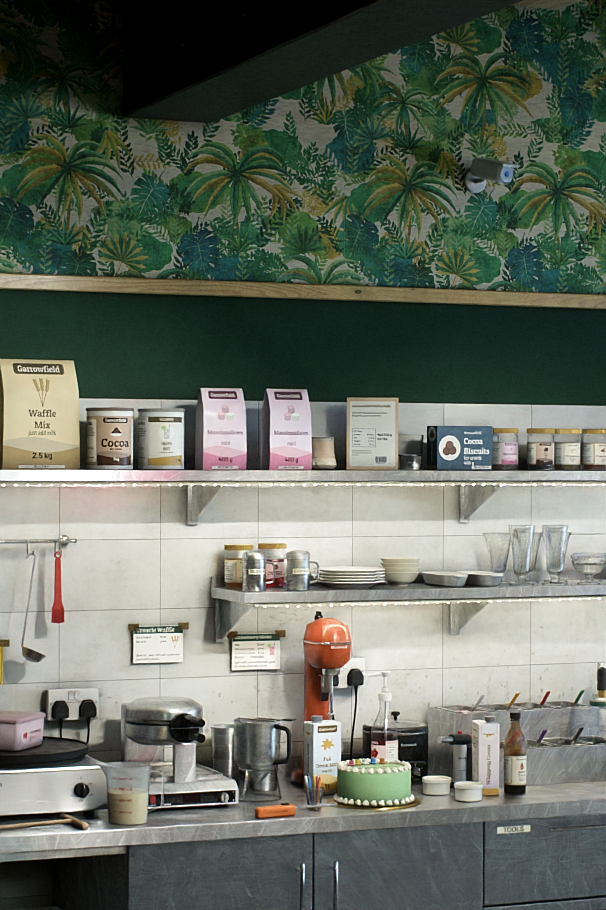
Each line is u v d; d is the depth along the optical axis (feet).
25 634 20.317
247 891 18.744
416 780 21.056
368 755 21.006
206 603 20.993
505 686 22.222
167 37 19.469
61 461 19.799
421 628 21.860
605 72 22.629
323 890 19.013
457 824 19.502
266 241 21.208
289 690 21.324
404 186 21.764
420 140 21.828
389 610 21.726
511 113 22.215
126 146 20.664
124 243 20.662
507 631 22.227
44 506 20.380
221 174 21.028
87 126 20.518
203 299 20.966
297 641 21.353
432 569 21.903
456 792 19.843
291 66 17.860
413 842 19.339
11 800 18.538
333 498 21.490
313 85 21.387
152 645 20.737
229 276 21.065
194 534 20.943
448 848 19.470
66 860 19.979
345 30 16.319
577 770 20.952
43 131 20.356
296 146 21.322
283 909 18.871
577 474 21.477
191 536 20.932
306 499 21.381
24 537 20.309
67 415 19.832
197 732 19.027
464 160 22.015
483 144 22.096
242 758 19.734
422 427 21.853
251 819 18.772
